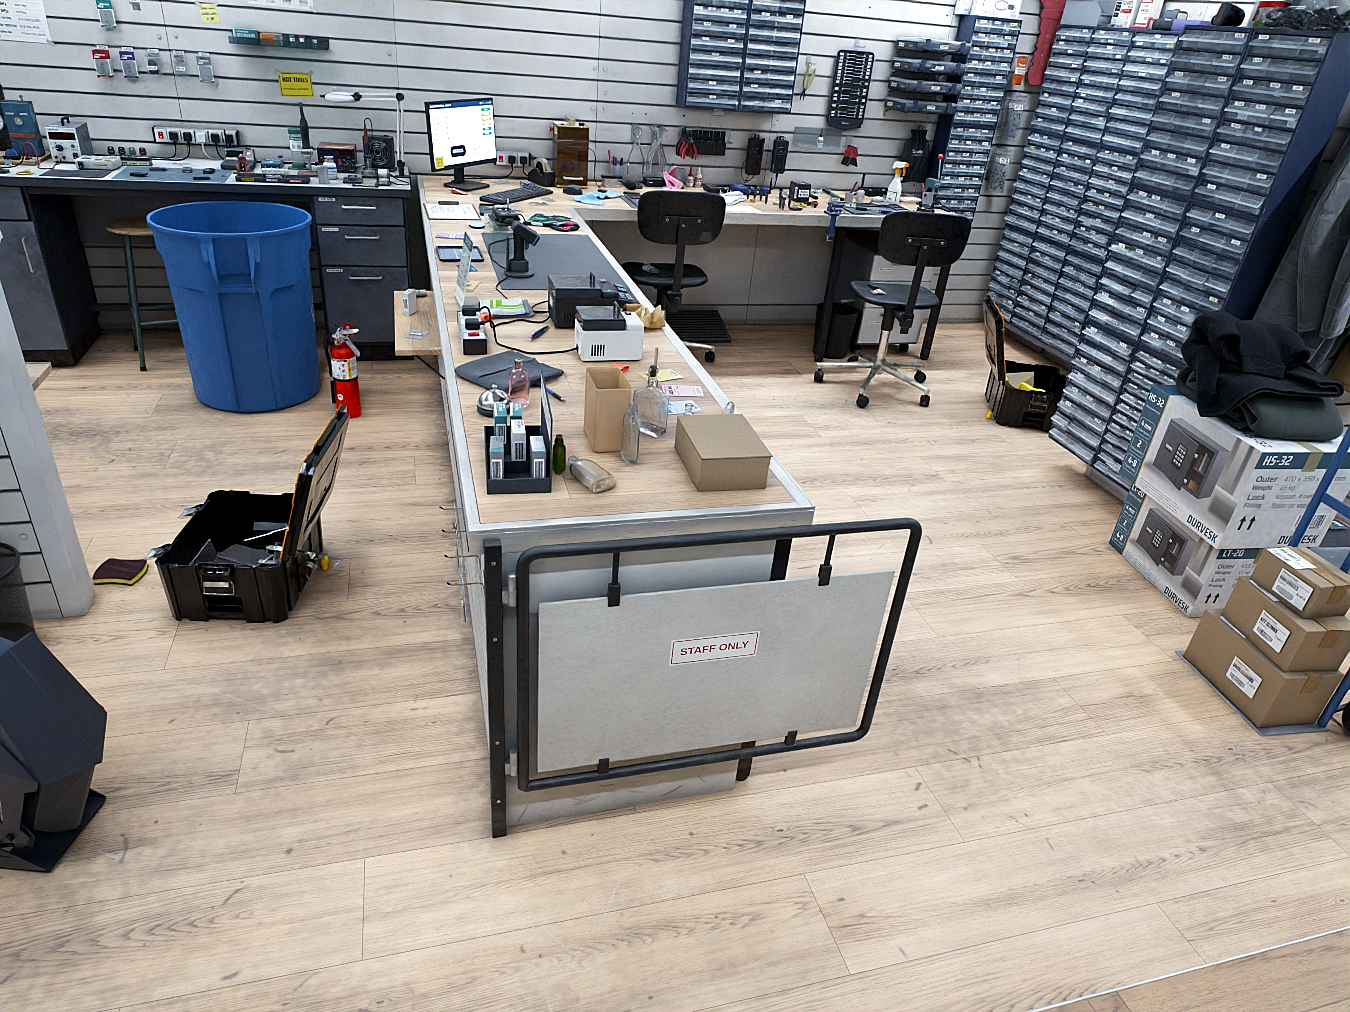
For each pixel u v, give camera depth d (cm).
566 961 175.2
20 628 245.4
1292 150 279.8
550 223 373.8
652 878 193.5
